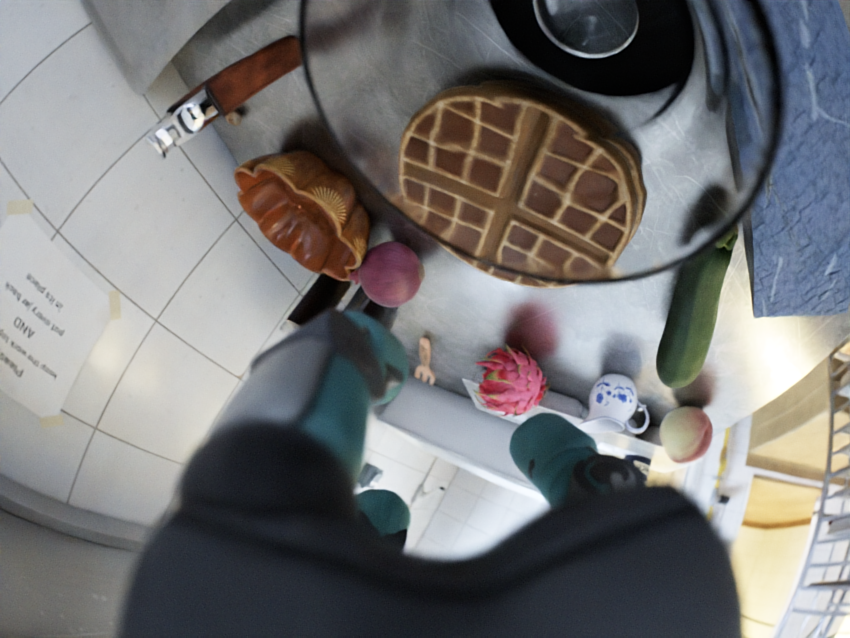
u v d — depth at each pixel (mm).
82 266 262
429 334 597
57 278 230
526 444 107
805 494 933
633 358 341
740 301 190
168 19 135
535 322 390
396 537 106
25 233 176
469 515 1787
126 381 342
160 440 399
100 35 151
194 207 388
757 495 1373
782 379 206
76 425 267
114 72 209
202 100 150
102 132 233
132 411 353
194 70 264
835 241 64
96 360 297
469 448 761
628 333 311
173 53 164
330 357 56
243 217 465
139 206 315
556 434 101
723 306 206
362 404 55
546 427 106
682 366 224
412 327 610
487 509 1778
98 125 224
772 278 107
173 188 351
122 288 320
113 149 256
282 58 180
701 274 165
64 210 221
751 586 1426
